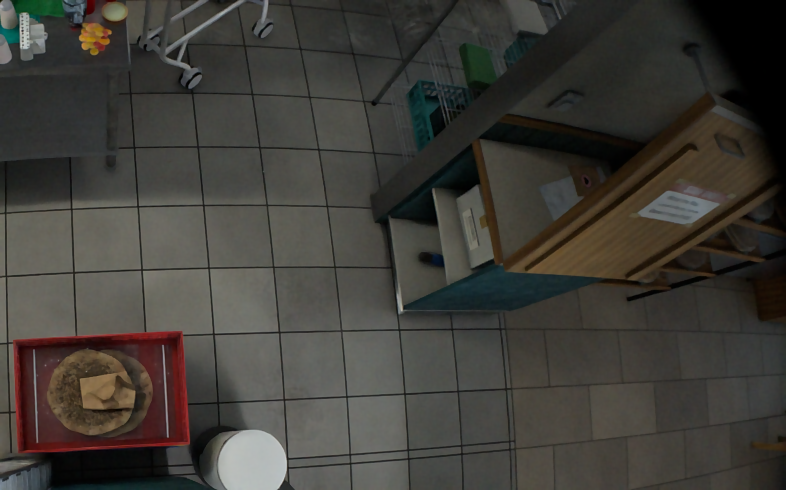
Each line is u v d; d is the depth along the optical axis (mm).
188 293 2646
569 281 1945
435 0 2793
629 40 1067
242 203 2679
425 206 2399
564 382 2645
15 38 1781
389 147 2713
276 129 2709
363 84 2737
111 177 2679
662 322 2682
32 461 2124
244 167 2692
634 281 2343
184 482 2142
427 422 2621
